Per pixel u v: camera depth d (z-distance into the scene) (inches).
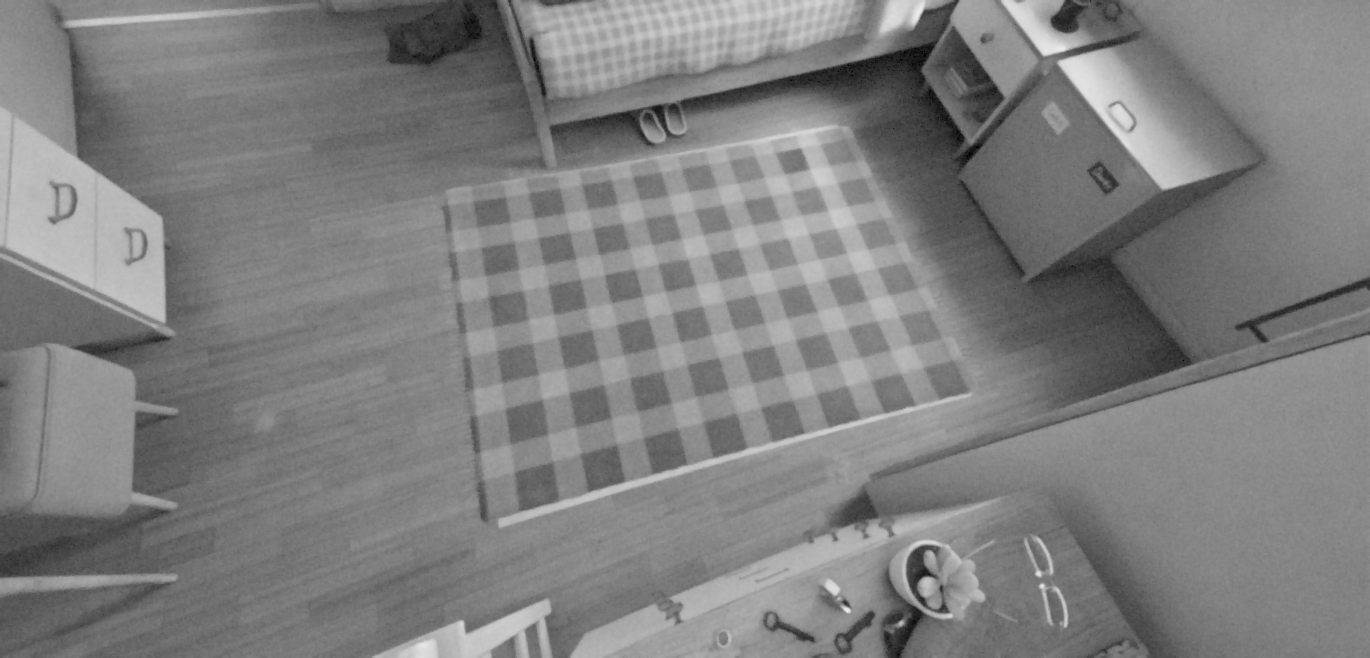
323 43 93.67
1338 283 67.44
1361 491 26.36
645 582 65.05
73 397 54.31
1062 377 80.26
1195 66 73.83
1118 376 81.03
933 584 31.53
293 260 77.87
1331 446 26.76
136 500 60.44
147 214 71.97
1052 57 75.81
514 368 73.90
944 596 31.82
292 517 65.18
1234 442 30.16
